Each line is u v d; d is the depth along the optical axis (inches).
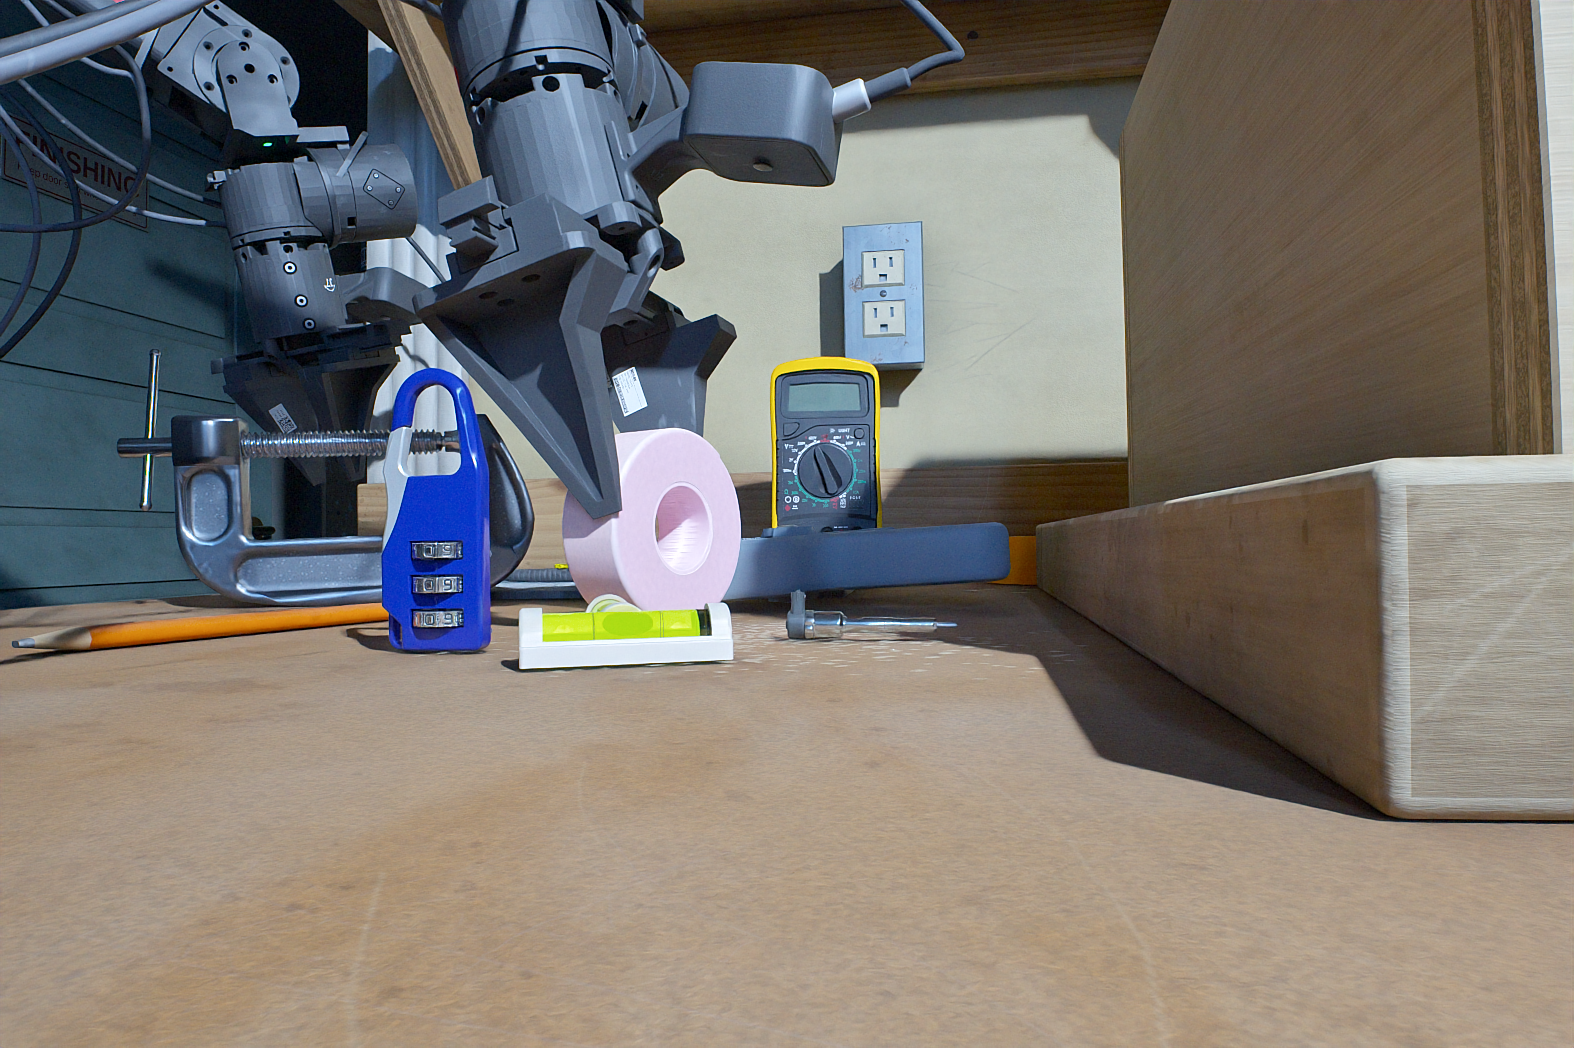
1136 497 20.24
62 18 22.27
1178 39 15.28
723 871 3.58
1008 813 4.27
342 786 4.90
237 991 2.61
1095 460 30.71
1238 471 12.63
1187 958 2.75
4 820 4.27
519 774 5.14
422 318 11.87
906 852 3.76
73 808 4.48
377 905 3.26
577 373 11.94
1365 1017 2.36
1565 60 5.72
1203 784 4.68
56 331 63.42
